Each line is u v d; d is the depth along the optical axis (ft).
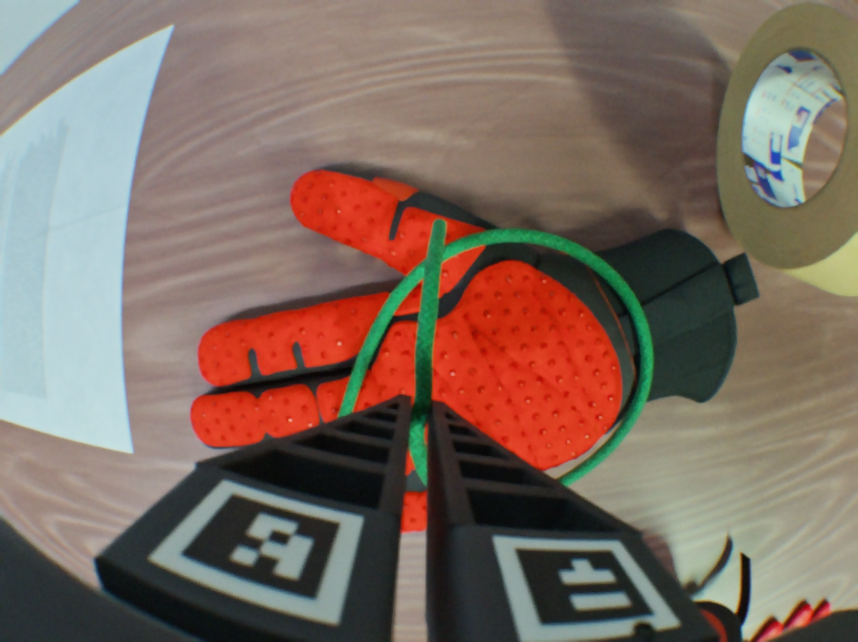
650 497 0.571
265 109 0.604
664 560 0.567
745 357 0.565
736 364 0.566
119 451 0.612
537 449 0.495
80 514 0.620
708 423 0.567
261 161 0.603
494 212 0.586
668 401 0.572
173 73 0.617
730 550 0.560
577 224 0.581
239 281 0.602
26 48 0.673
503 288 0.498
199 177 0.608
